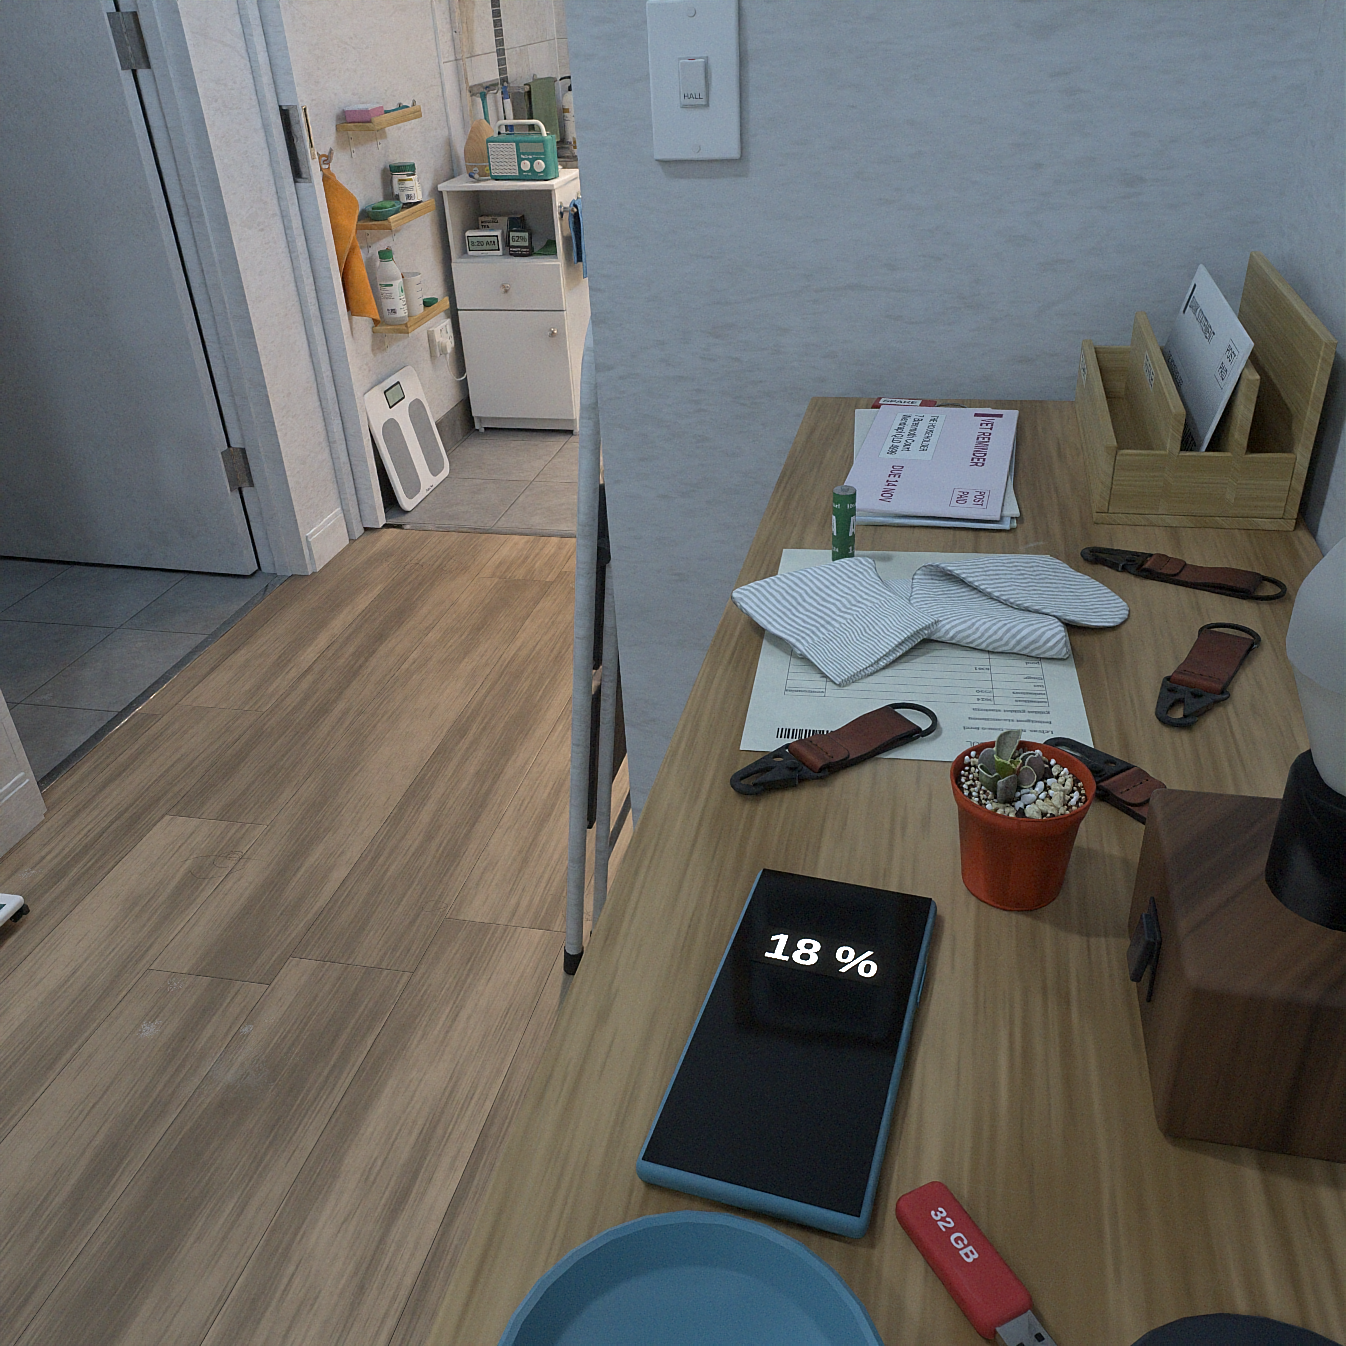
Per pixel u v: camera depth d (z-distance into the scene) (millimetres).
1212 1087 374
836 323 1061
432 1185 1326
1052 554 770
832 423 1009
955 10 927
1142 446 874
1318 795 361
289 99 2447
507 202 3386
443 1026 1524
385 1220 1293
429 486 3111
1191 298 922
